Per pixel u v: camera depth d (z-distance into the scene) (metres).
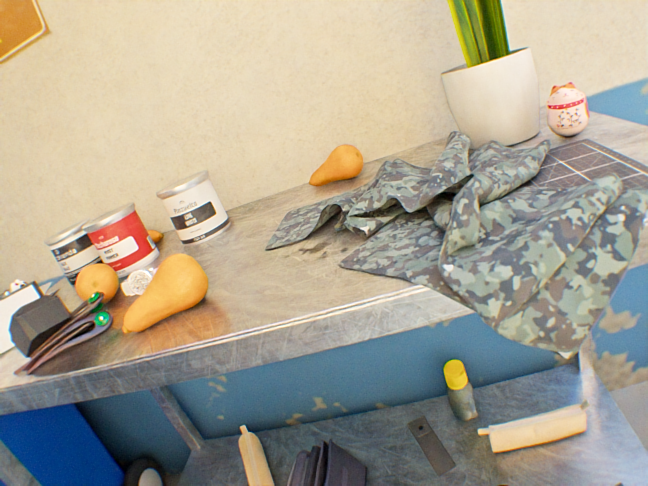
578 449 0.783
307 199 0.768
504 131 0.608
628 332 0.991
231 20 0.791
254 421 1.236
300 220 0.651
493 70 0.567
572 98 0.530
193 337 0.424
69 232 0.786
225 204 0.954
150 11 0.794
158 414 1.272
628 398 1.031
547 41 0.748
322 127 0.863
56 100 0.887
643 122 0.785
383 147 0.868
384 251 0.441
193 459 1.169
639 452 0.717
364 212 0.517
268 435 1.163
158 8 0.791
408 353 1.076
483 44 0.601
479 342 1.042
